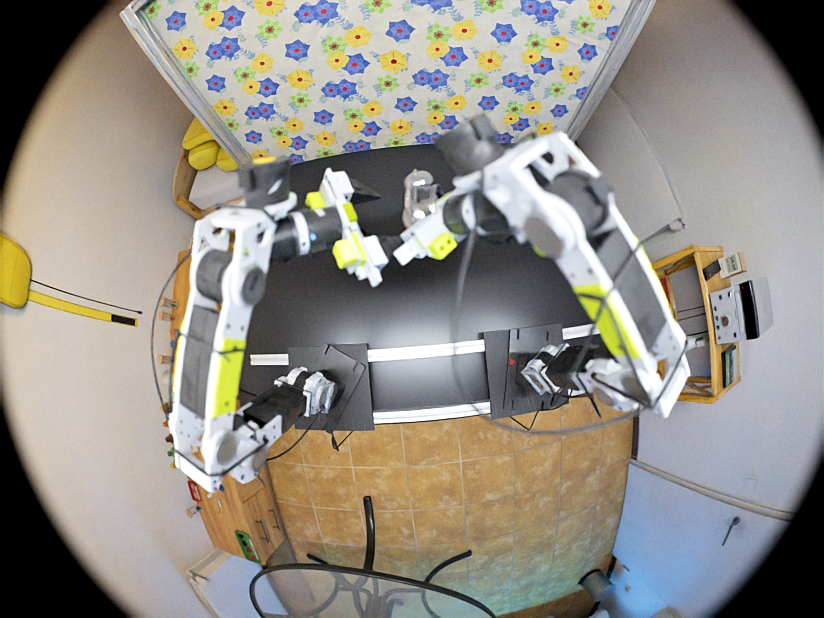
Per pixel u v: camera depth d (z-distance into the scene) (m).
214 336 0.207
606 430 1.314
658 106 0.767
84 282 0.457
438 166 0.807
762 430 0.306
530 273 0.730
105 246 0.578
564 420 1.345
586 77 0.493
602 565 1.035
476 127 0.203
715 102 0.394
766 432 0.277
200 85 0.379
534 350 0.641
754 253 0.448
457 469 1.306
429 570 1.138
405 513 1.247
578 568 1.059
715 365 0.523
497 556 1.151
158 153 0.834
